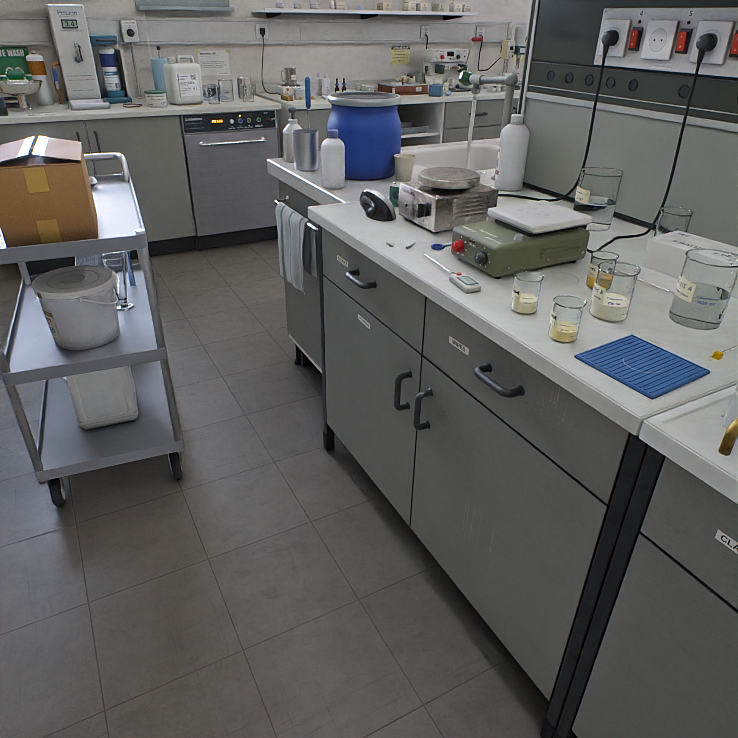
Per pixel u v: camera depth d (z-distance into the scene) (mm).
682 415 850
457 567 1500
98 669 1458
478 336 1193
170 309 3231
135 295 2163
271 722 1354
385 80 4661
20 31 3475
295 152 2133
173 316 3157
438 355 1346
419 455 1543
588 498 1019
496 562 1330
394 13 4214
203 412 2401
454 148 2598
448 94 4231
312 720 1359
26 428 1746
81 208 1553
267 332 3012
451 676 1454
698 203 1477
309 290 2327
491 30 4882
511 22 4623
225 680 1438
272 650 1507
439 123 4318
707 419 845
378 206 1627
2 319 3100
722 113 1374
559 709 1244
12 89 3258
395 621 1584
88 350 1808
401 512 1729
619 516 964
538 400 1075
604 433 951
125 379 1993
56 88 3528
